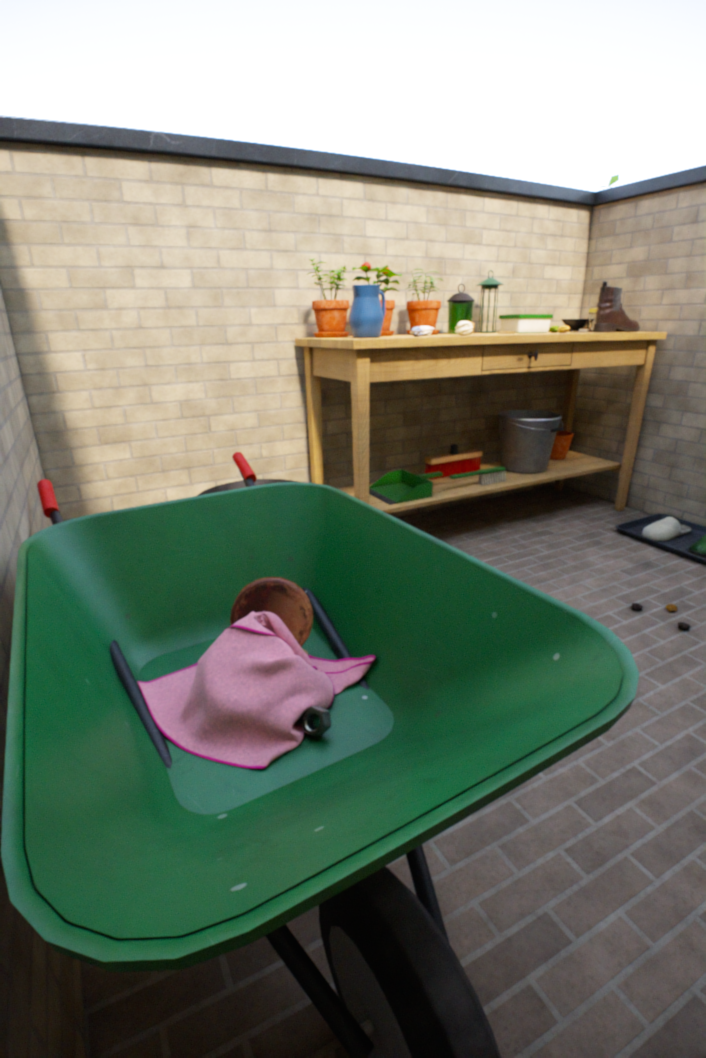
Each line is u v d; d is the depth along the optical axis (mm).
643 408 2408
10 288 1577
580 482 2891
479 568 742
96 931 298
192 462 2018
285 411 2124
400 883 551
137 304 1753
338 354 1799
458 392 2490
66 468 1819
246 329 1947
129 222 1664
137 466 1928
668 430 2384
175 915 326
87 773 512
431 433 2496
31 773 416
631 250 2369
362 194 1976
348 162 1889
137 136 1576
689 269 2160
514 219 2318
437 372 1831
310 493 1135
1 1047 413
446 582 787
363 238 2035
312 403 2068
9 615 826
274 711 745
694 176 2043
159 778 677
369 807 444
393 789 476
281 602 897
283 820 523
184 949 284
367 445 1787
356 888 560
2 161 1466
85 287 1668
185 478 2026
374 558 941
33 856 345
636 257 2355
